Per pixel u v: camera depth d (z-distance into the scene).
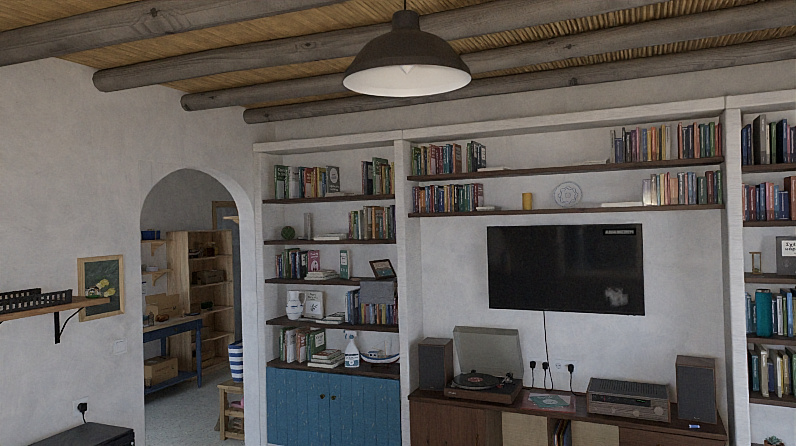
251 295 4.313
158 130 3.470
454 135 3.667
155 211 6.333
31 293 2.737
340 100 3.868
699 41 2.932
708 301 3.315
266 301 4.291
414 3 2.249
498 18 2.174
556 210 3.422
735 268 2.996
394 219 3.919
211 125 3.891
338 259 4.338
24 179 2.733
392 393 3.827
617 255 3.439
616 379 3.528
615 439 3.521
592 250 3.497
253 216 4.287
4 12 2.277
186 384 6.237
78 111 2.994
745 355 2.987
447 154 3.777
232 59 2.685
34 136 2.782
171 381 5.815
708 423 3.060
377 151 4.183
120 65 3.045
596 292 3.492
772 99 2.919
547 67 3.313
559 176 3.646
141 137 3.353
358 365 4.054
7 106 2.674
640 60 3.100
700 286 3.330
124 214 3.232
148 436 4.768
